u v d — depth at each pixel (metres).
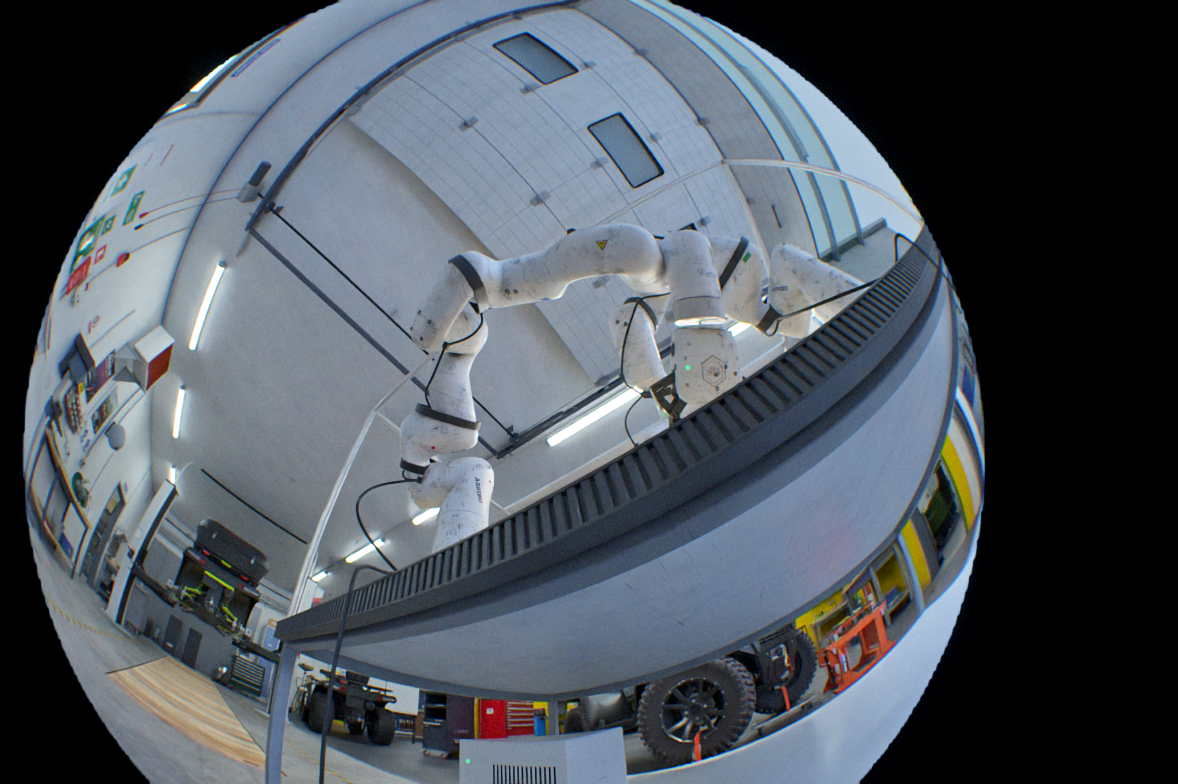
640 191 1.665
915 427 0.172
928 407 0.139
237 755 0.606
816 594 0.673
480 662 0.608
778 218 1.378
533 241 1.999
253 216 1.512
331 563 5.389
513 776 0.383
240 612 3.062
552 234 1.958
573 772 0.350
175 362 2.408
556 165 1.585
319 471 3.714
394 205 1.841
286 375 2.774
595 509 0.213
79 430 0.861
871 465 0.222
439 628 0.331
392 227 1.964
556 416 2.934
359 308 2.403
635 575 0.323
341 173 1.573
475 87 1.110
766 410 0.155
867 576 1.559
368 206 1.815
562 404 3.135
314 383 2.868
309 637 0.494
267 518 4.297
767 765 0.271
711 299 0.318
